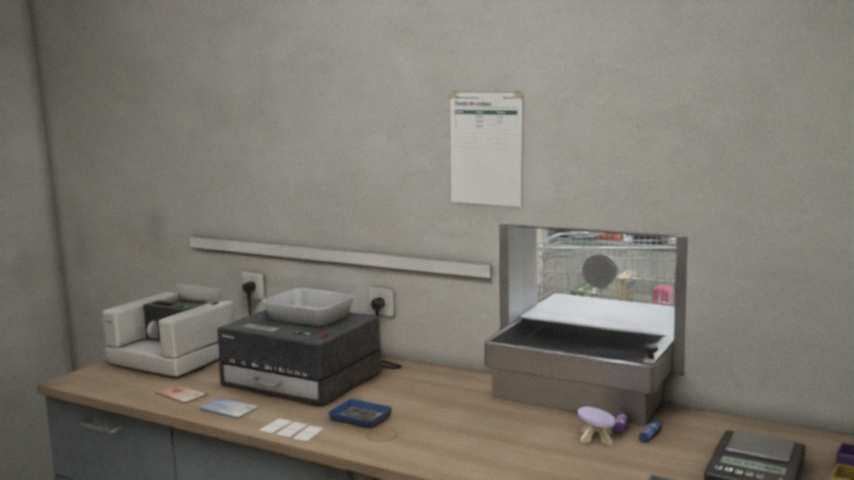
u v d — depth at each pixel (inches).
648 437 73.58
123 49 110.76
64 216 123.26
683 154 77.12
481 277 90.18
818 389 75.15
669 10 75.40
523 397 83.12
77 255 123.47
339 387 85.78
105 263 120.70
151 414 83.88
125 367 97.25
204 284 111.52
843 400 74.29
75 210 121.78
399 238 94.56
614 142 80.12
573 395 80.32
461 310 92.23
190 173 108.97
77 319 126.27
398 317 96.68
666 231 79.23
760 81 72.76
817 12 69.67
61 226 124.03
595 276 87.23
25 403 122.31
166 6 105.55
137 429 86.64
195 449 82.76
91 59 114.13
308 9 94.91
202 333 95.42
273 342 85.11
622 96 78.92
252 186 104.08
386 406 81.20
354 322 89.13
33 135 120.18
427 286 93.88
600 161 81.16
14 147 117.82
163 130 109.93
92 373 95.59
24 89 118.52
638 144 79.01
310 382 83.71
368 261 96.45
